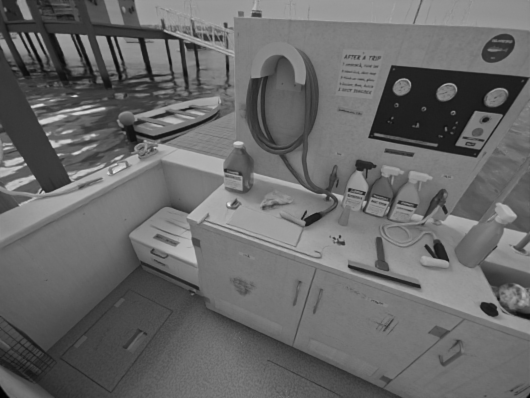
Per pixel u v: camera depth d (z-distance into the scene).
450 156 0.905
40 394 0.842
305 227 1.009
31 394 0.697
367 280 0.801
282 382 1.205
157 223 1.638
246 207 1.097
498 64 0.722
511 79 0.726
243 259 1.018
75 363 1.220
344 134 1.019
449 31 0.724
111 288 1.566
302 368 1.263
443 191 0.929
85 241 1.305
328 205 1.158
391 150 0.977
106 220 1.398
